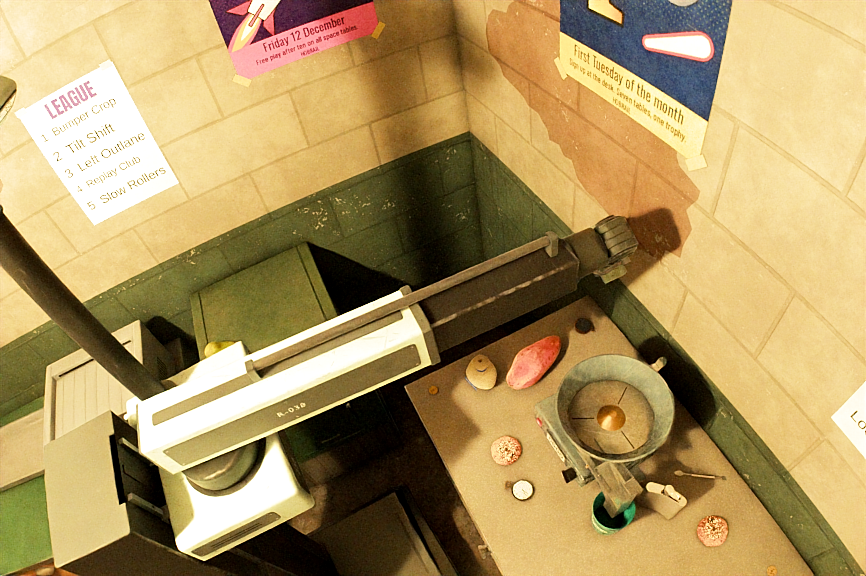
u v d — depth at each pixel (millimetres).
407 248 2021
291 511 791
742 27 596
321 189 1660
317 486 2089
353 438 1921
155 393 848
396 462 2117
